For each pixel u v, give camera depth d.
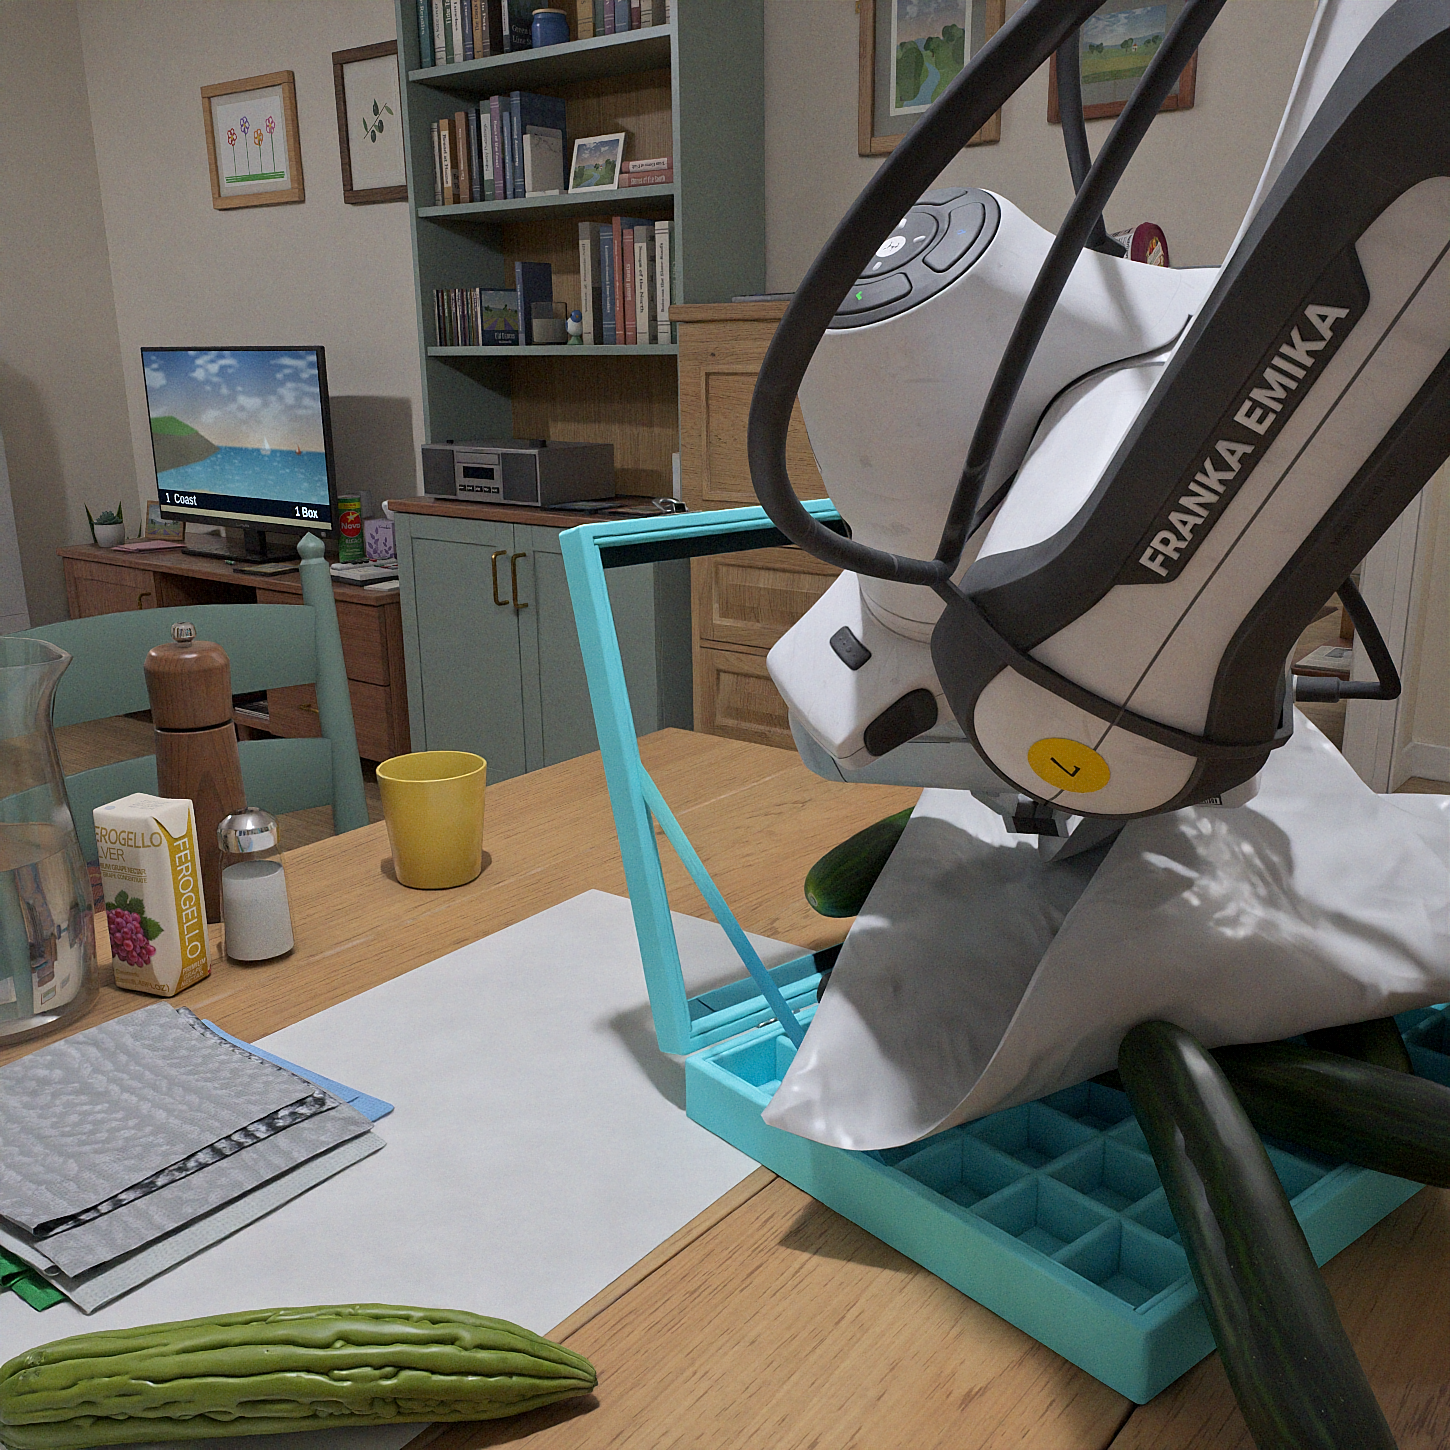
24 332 4.379
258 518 3.957
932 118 0.185
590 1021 0.739
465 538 3.214
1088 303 0.431
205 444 4.036
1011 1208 0.544
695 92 2.769
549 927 0.859
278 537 4.315
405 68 3.170
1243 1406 0.436
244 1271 0.545
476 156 3.162
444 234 3.320
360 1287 0.534
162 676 0.834
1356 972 0.569
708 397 2.643
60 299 4.448
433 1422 0.468
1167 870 0.580
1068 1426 0.463
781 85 2.921
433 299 3.323
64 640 1.141
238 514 4.011
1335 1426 0.414
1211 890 0.576
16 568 4.375
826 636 0.564
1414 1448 0.453
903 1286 0.531
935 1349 0.498
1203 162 2.449
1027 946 0.630
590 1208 0.580
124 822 0.752
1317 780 0.638
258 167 3.979
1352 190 0.275
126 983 0.781
